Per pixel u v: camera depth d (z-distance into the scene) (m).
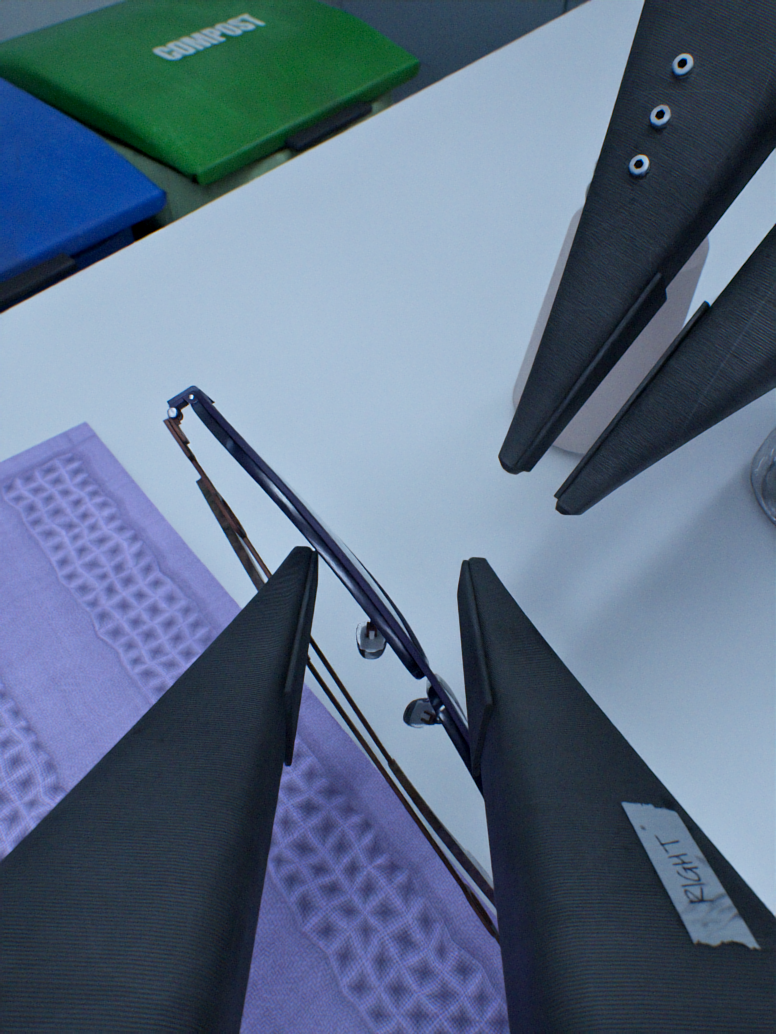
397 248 0.367
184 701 0.096
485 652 0.113
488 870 0.194
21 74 0.735
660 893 0.076
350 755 0.208
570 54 0.518
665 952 0.070
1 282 0.564
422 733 0.216
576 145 0.438
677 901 0.075
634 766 0.092
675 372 0.117
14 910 0.069
